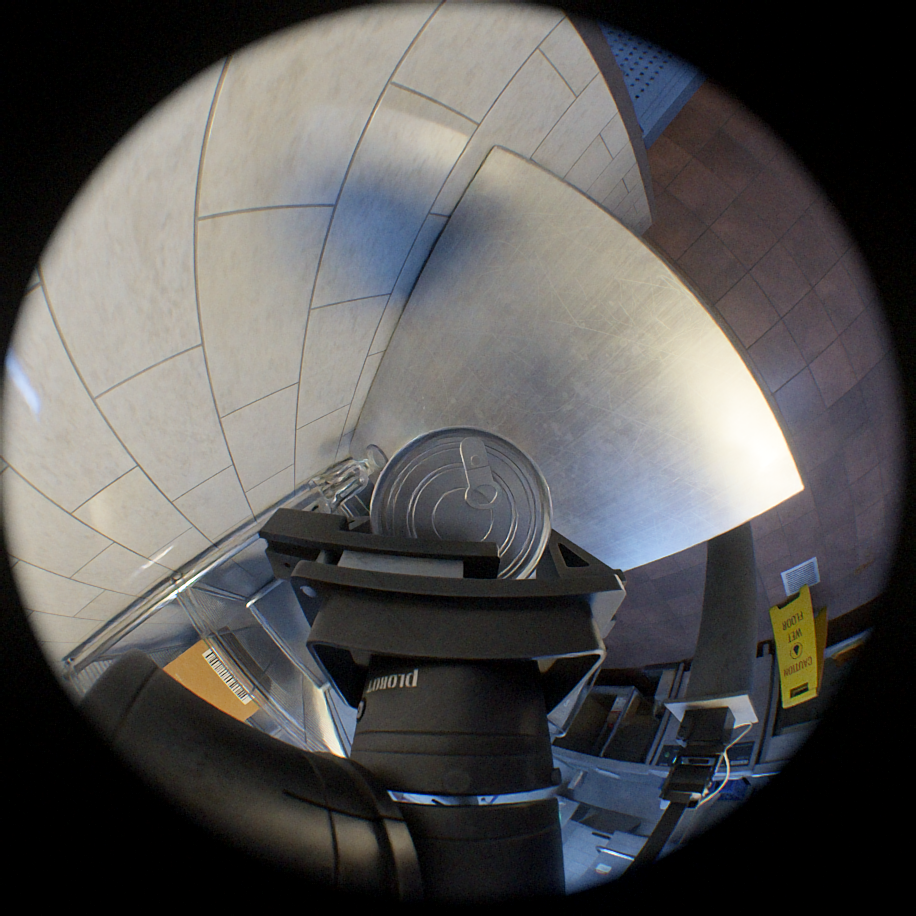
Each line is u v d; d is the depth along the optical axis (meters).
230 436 0.274
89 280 0.054
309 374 0.309
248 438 0.305
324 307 0.242
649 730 1.415
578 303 0.208
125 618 0.242
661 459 0.220
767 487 0.157
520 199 0.186
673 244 0.675
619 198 0.399
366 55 0.054
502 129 0.157
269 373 0.255
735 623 0.360
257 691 0.358
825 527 0.565
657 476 0.229
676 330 0.168
